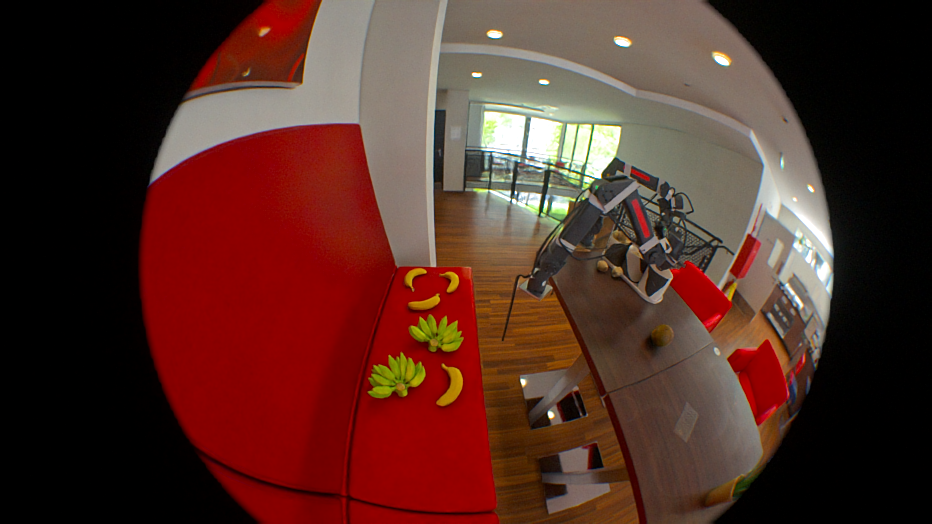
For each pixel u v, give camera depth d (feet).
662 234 2.133
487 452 1.647
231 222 0.668
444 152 14.661
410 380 2.178
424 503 1.043
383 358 2.465
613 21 1.876
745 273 5.859
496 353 5.260
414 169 3.626
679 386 1.179
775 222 3.449
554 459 2.918
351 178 2.443
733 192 5.335
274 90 0.795
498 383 4.537
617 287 2.394
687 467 0.497
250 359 0.705
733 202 5.476
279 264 1.191
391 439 1.613
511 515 1.877
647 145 11.525
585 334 1.770
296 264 1.410
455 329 2.636
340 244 2.196
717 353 1.366
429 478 1.312
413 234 4.433
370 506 0.847
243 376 0.584
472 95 13.860
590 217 1.621
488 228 11.469
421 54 2.298
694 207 8.487
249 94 0.507
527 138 25.654
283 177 1.177
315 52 1.008
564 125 24.314
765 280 4.527
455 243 9.828
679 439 0.756
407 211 4.109
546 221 13.184
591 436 3.298
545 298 7.183
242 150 0.632
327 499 0.616
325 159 1.792
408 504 0.994
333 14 0.723
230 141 0.485
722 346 4.772
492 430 3.548
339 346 1.892
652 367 1.409
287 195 1.265
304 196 1.510
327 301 1.833
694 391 1.083
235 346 0.601
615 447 2.941
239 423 0.350
